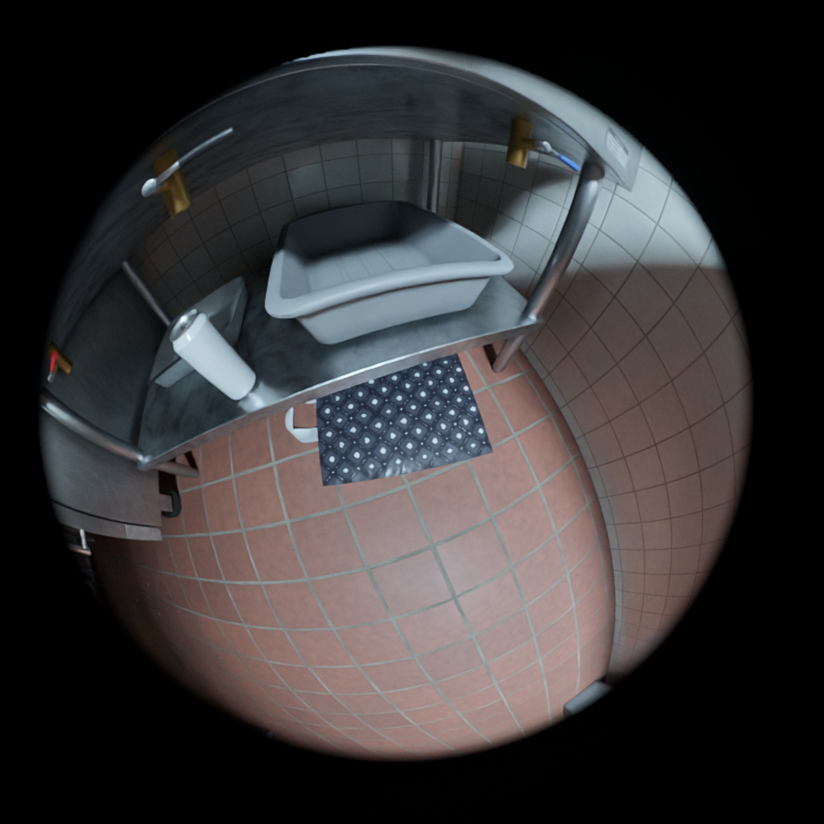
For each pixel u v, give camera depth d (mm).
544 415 525
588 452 439
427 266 227
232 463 477
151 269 249
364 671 220
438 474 470
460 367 593
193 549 340
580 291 322
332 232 473
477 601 325
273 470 474
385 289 222
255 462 481
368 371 322
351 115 76
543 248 357
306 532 410
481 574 358
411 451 487
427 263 439
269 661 189
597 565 300
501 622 283
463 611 315
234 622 246
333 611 319
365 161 333
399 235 514
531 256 410
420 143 291
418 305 304
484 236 530
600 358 339
